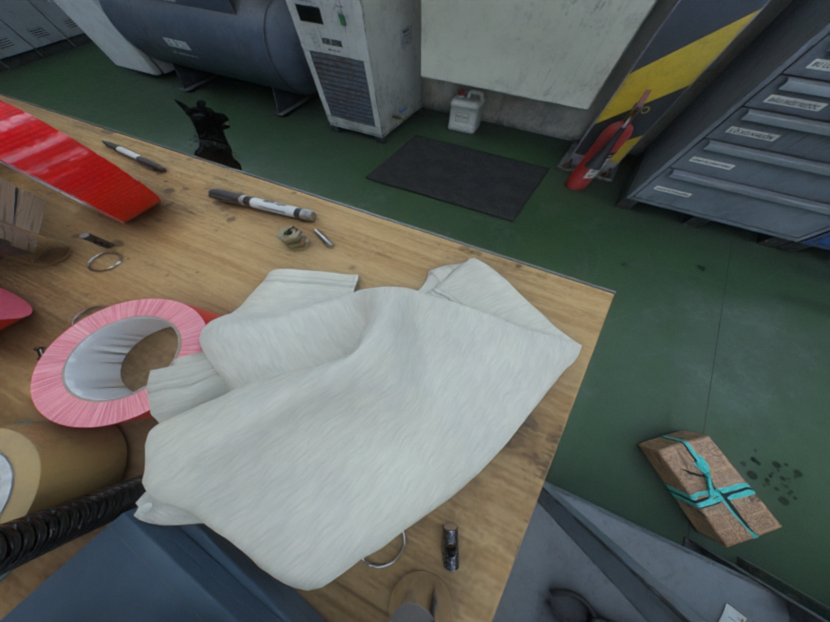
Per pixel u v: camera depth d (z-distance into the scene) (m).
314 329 0.208
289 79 1.555
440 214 1.394
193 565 0.145
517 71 1.235
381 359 0.160
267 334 0.191
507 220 1.369
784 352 1.035
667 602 0.304
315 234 0.297
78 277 0.270
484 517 0.178
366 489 0.158
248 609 0.139
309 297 0.248
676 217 1.378
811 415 0.927
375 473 0.162
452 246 0.288
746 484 0.762
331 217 0.309
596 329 0.242
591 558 0.413
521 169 1.552
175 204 0.320
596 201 1.437
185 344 0.199
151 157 0.364
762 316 1.108
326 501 0.153
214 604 0.133
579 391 0.968
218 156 1.107
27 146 0.207
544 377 0.195
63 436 0.171
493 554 0.169
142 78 2.117
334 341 0.205
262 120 1.824
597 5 0.956
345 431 0.162
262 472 0.151
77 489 0.162
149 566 0.139
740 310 1.122
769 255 1.259
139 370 0.225
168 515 0.151
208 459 0.142
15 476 0.149
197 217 0.310
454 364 0.204
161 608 0.132
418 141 1.687
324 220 0.307
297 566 0.144
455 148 1.651
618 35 1.002
